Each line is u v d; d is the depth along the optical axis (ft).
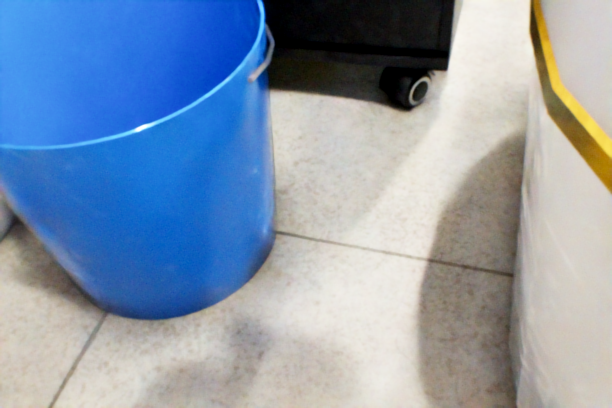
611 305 0.878
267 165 1.945
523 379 1.466
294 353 1.958
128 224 1.663
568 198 0.892
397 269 2.127
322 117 2.677
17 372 2.012
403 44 2.389
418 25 2.312
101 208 1.598
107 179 1.516
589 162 0.763
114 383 1.952
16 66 2.024
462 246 2.163
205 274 1.953
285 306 2.075
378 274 2.121
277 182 2.451
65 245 1.776
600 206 0.804
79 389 1.950
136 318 2.088
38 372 2.004
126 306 2.024
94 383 1.959
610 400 1.062
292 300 2.087
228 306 2.097
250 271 2.125
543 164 0.974
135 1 2.099
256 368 1.938
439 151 2.474
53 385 1.968
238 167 1.745
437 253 2.154
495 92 2.672
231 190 1.773
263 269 2.182
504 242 2.156
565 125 0.796
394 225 2.253
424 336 1.952
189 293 1.992
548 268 1.066
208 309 2.097
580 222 0.879
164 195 1.618
